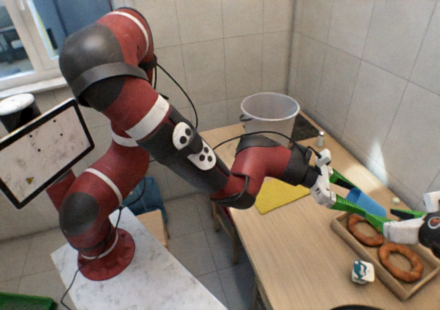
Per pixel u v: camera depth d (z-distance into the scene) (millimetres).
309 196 1056
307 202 1032
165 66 1424
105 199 621
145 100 391
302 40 1433
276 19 1442
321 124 1462
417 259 757
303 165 610
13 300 1437
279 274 803
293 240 899
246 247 893
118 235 840
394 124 966
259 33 1466
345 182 665
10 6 1099
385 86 965
